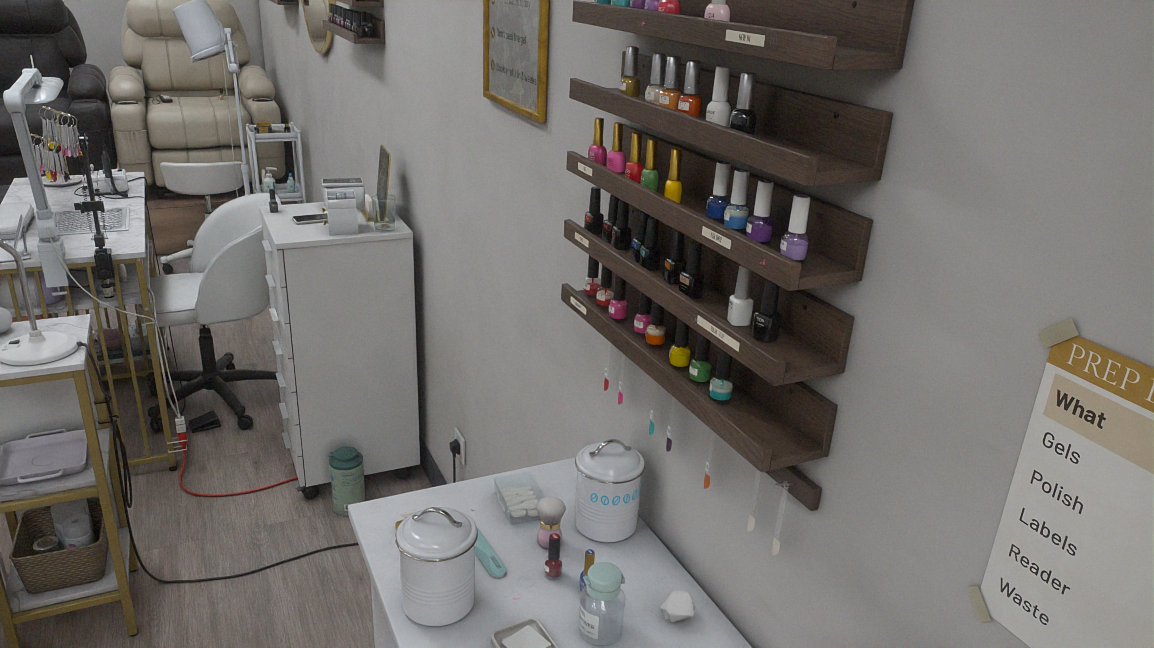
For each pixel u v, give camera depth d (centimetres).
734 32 92.0
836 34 90.5
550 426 185.3
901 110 85.3
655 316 123.9
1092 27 66.9
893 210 88.0
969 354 81.7
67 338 199.7
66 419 224.0
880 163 88.0
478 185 208.3
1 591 205.4
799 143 98.0
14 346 194.0
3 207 283.3
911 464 90.3
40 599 213.4
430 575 118.6
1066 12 68.6
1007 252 76.4
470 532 121.7
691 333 124.9
